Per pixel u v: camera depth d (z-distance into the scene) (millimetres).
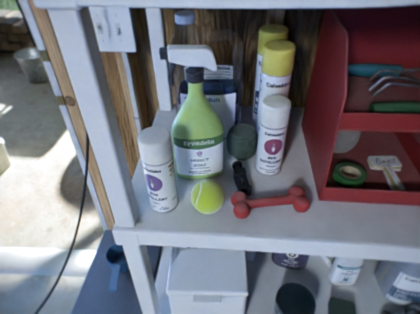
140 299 798
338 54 580
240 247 624
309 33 921
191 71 581
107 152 507
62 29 390
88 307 1087
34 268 1702
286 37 737
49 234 1870
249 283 1002
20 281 1661
